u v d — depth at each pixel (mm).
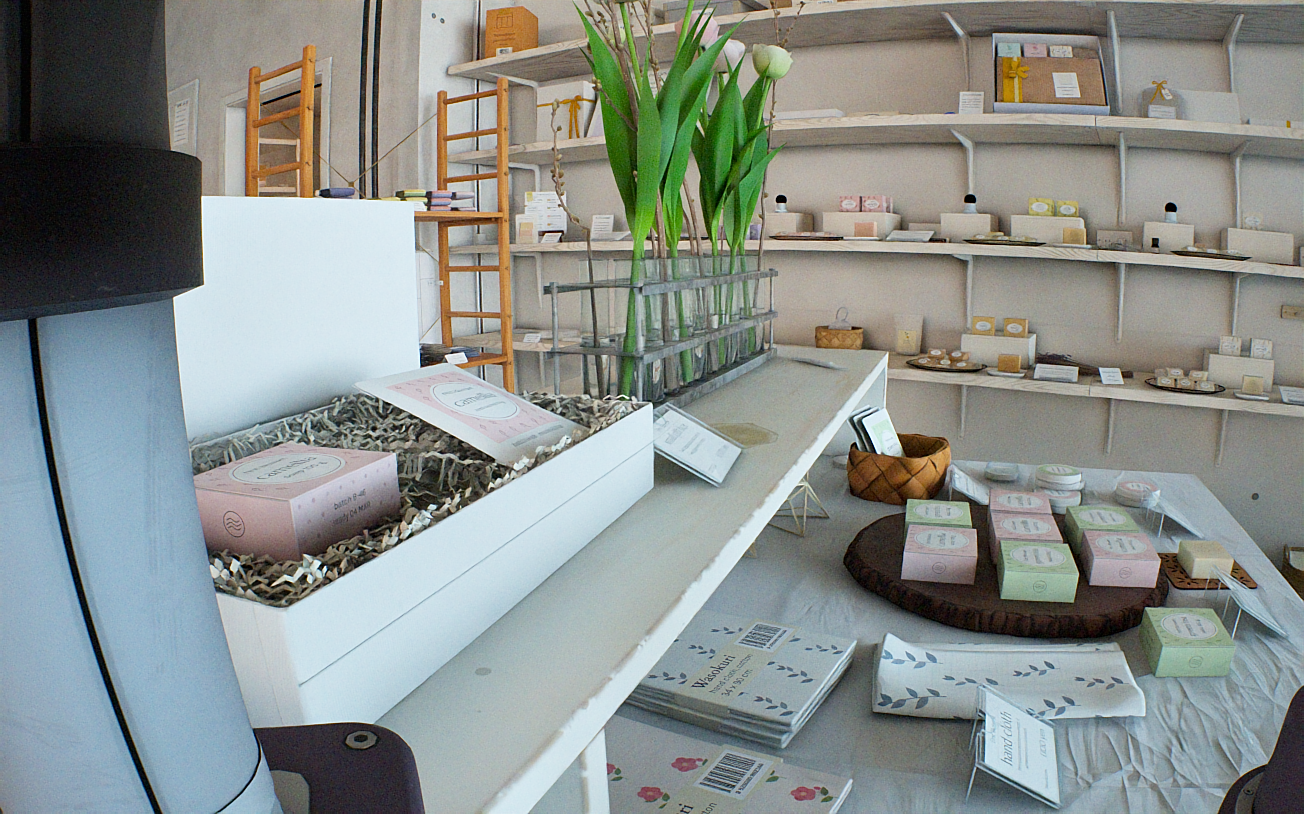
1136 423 2424
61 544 50
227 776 64
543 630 357
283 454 392
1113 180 2319
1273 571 774
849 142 2710
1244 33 1882
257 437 477
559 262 3517
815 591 829
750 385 999
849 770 517
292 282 540
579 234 3436
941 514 892
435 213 2624
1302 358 2076
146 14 51
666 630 374
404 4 3000
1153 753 486
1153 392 2021
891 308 2807
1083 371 2302
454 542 327
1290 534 2168
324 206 564
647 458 560
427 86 3063
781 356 1260
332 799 87
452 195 2897
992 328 2455
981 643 693
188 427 457
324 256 570
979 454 2733
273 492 327
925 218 2681
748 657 643
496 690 303
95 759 53
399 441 501
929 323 2745
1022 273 2544
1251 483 2230
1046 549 769
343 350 600
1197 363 2280
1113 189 2326
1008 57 2240
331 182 3418
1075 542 835
